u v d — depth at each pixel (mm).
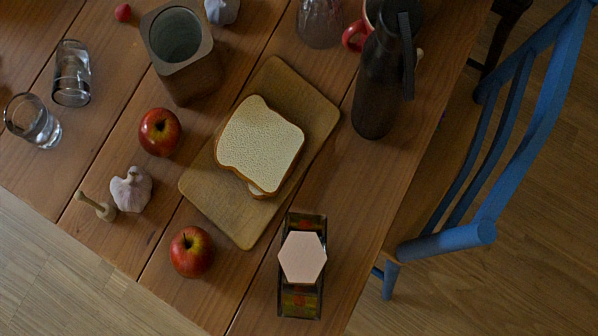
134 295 1492
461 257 1515
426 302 1488
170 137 749
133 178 724
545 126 717
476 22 846
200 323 745
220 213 771
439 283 1499
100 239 771
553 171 1570
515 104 878
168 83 738
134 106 815
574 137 1593
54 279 1501
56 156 798
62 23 845
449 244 775
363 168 794
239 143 769
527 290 1495
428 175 1090
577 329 1472
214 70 769
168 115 755
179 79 739
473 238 693
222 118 811
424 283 1499
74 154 798
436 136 1108
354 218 777
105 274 1504
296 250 641
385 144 802
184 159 797
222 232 773
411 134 806
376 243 770
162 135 744
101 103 816
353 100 754
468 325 1474
